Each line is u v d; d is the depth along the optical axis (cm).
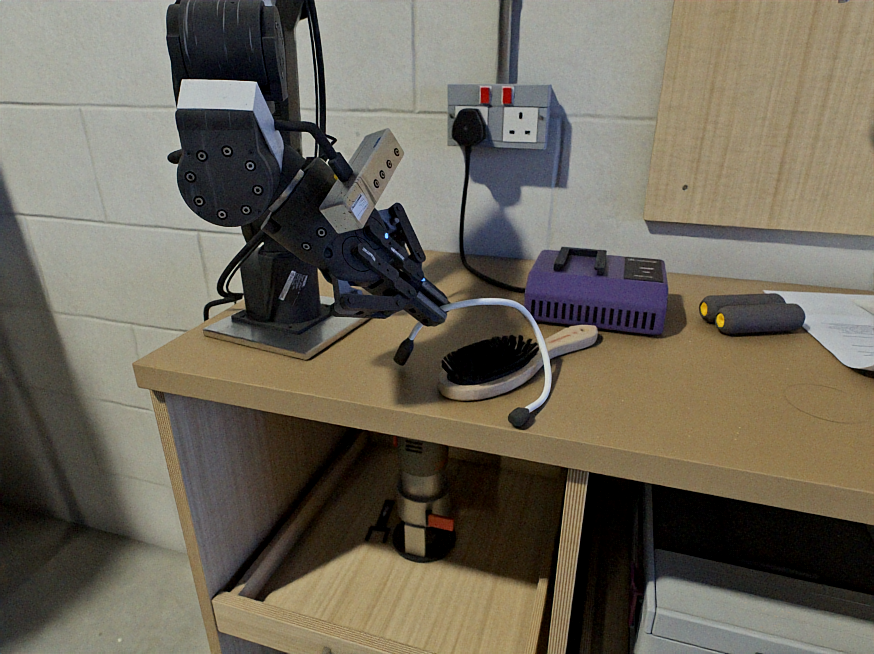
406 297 49.8
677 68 75.6
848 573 66.1
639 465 46.4
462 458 108.1
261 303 67.0
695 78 75.4
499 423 49.5
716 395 54.0
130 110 105.2
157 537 154.3
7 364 144.9
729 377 57.2
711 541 70.6
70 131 111.1
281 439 86.7
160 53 99.0
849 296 78.0
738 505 76.5
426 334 66.4
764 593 61.7
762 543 70.3
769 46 71.7
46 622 133.8
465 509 96.2
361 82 90.6
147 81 101.9
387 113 91.2
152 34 98.1
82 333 132.2
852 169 74.1
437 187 93.5
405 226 52.0
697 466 44.9
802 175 76.0
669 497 77.9
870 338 65.3
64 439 149.8
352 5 86.5
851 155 73.6
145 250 117.0
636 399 53.3
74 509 161.0
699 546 69.8
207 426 69.7
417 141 91.5
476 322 69.6
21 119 113.5
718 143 77.5
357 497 98.8
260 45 38.7
